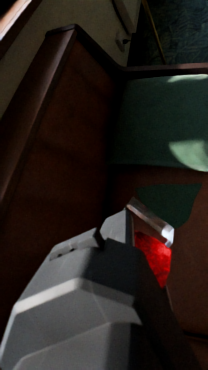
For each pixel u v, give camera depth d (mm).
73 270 63
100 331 55
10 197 372
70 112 556
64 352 53
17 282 346
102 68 758
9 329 57
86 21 981
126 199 634
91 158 609
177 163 580
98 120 675
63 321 57
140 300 59
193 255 500
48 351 56
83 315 57
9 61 546
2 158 414
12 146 426
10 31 526
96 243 74
